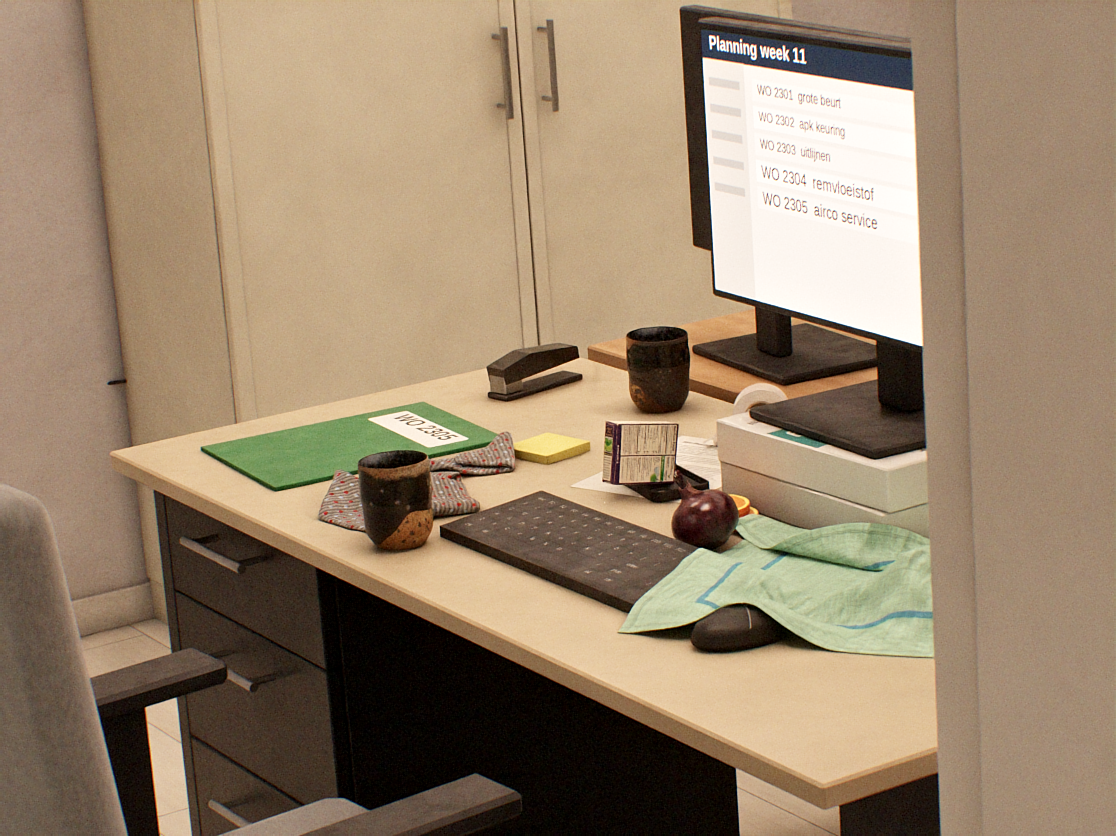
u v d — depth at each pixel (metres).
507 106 5.048
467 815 2.685
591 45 5.169
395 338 5.064
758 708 2.731
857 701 2.731
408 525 3.260
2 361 5.182
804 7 5.990
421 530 3.271
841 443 3.188
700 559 3.089
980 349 1.664
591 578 3.091
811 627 2.894
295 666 3.536
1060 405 1.615
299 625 3.502
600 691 2.833
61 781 2.518
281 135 4.870
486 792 2.723
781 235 3.312
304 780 3.581
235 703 3.713
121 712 3.057
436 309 5.097
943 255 1.697
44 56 5.117
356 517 3.398
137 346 5.234
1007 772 1.722
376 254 5.012
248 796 3.738
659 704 2.759
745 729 2.682
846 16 6.052
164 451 3.756
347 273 4.988
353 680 3.485
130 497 5.370
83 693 2.507
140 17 4.939
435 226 5.064
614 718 3.707
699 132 4.140
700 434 3.657
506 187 5.127
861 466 3.140
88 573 5.353
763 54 3.272
